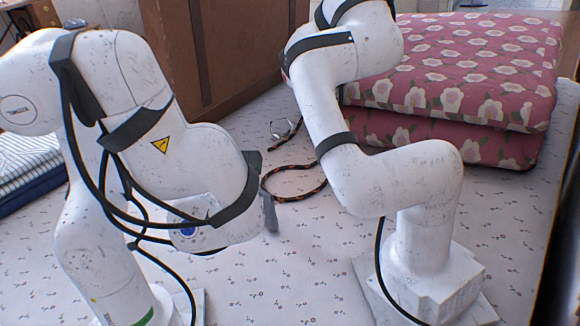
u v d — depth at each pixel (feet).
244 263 2.581
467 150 2.870
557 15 6.532
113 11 12.188
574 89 3.879
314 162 3.252
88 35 1.242
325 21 2.100
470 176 2.986
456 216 2.675
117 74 1.226
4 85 1.187
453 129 2.880
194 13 3.090
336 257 2.515
